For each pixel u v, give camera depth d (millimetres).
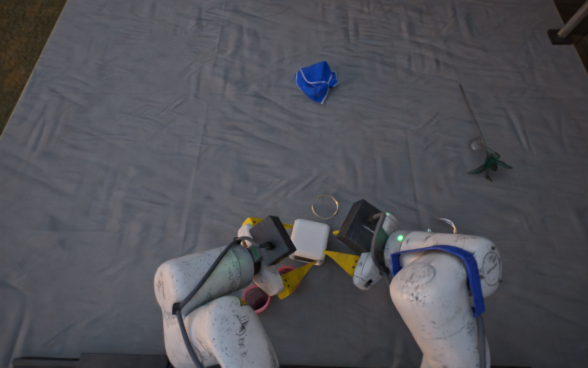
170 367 596
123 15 1051
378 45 977
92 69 953
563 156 806
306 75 896
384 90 903
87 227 745
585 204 751
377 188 776
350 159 811
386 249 447
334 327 648
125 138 848
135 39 1004
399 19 1024
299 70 919
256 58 962
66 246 727
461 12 1034
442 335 316
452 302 309
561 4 1132
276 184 785
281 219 747
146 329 652
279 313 661
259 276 520
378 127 851
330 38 993
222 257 443
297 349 632
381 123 856
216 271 429
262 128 855
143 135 851
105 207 766
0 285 693
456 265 334
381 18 1027
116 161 819
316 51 971
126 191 783
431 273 324
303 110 878
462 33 994
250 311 384
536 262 697
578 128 840
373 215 428
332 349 631
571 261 696
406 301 318
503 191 768
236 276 455
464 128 846
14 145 844
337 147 827
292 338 641
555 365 614
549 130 839
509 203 755
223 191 779
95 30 1023
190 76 936
